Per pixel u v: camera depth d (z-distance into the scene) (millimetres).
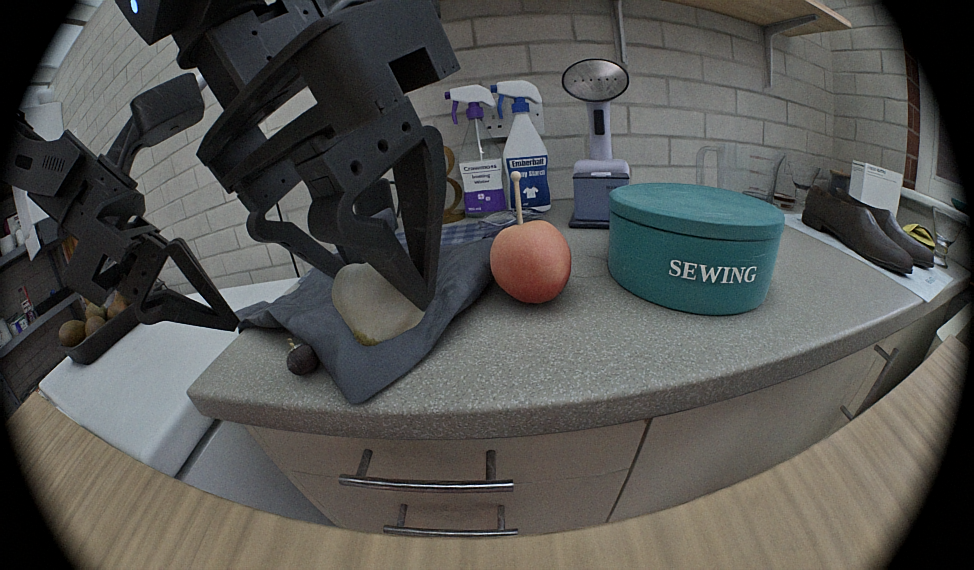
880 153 357
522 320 276
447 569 78
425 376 224
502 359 232
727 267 212
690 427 263
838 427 311
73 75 387
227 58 63
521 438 265
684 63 533
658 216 234
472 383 212
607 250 398
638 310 263
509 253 262
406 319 144
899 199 326
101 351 380
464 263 310
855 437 68
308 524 92
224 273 832
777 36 435
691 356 198
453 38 551
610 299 287
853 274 238
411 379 222
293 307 268
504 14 521
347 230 81
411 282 122
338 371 209
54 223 549
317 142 67
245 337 303
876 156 376
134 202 115
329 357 219
